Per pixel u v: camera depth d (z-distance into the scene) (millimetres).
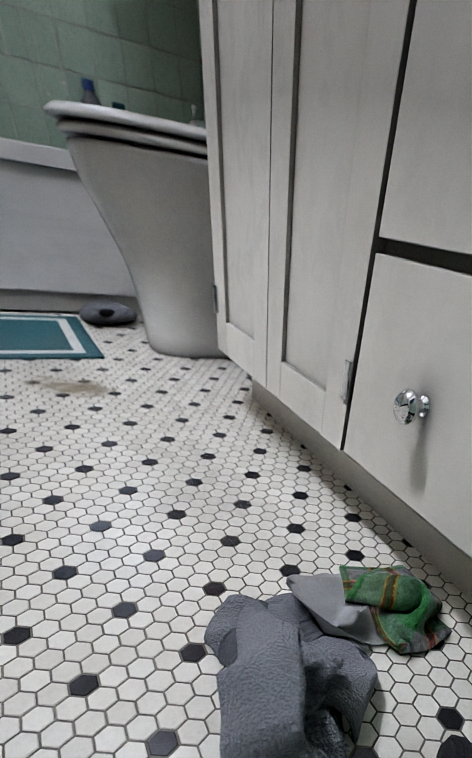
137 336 1315
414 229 371
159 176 891
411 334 408
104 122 846
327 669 312
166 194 918
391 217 390
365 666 417
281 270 587
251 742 267
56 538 547
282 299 606
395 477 490
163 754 355
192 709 389
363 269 442
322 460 805
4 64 1430
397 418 415
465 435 384
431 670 461
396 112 360
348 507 696
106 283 1414
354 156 410
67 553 527
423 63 322
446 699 434
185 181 909
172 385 1025
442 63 309
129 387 982
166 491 663
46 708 373
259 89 516
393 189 379
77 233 1302
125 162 868
